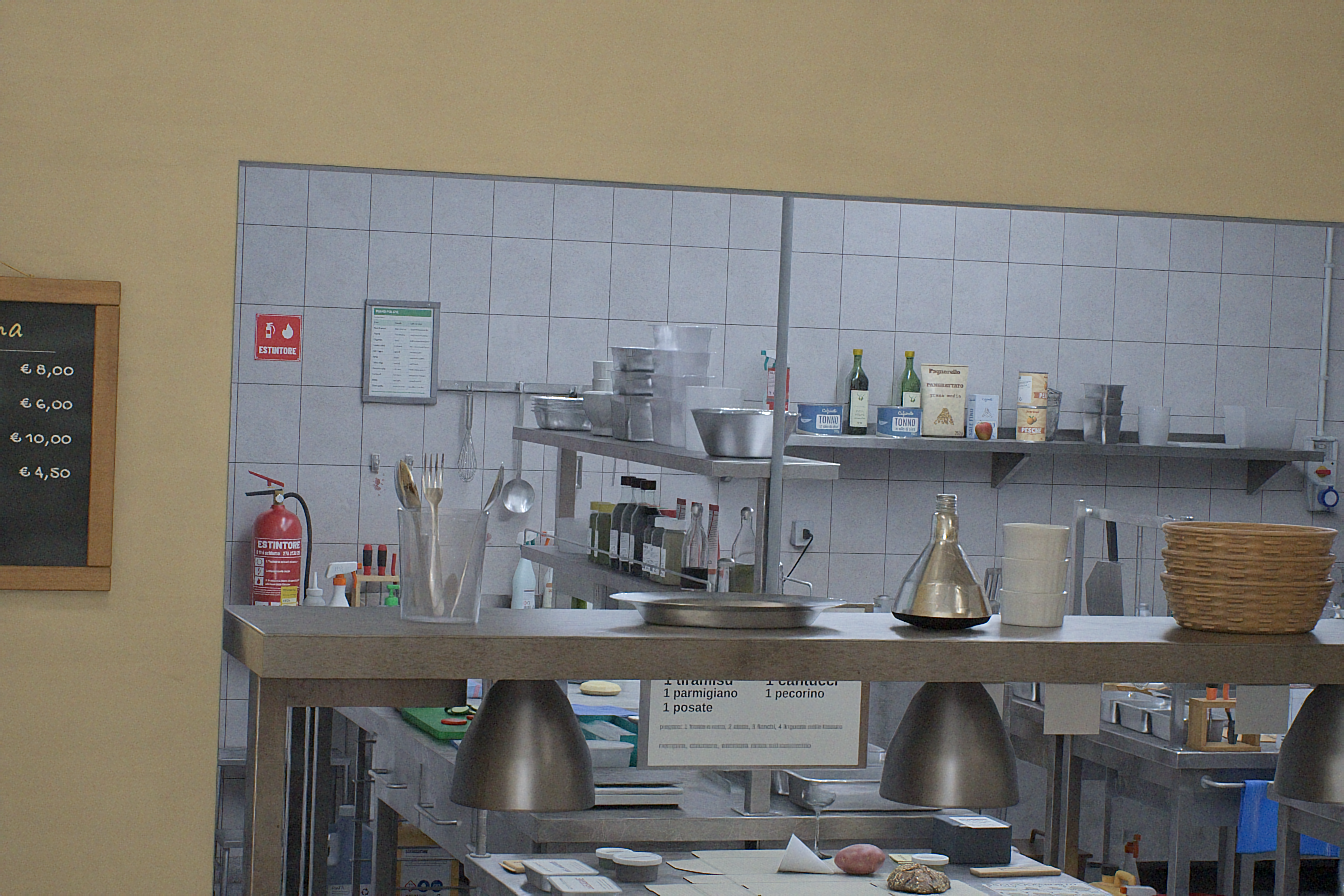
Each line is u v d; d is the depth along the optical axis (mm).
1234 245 10627
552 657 3439
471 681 7749
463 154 3584
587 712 7182
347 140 3542
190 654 3516
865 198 3782
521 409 9818
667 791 5849
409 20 3557
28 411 3435
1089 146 3825
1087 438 10353
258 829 3479
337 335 9691
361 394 9724
